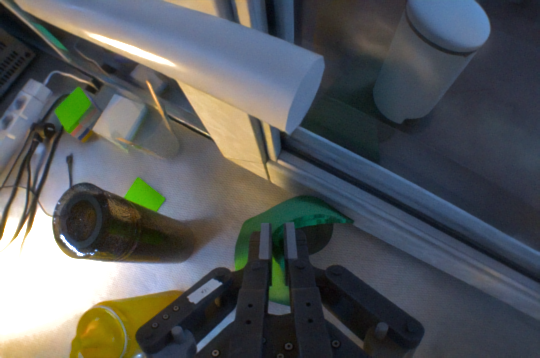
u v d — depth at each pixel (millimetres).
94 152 551
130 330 258
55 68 639
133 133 541
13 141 557
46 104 604
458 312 417
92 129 534
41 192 532
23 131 573
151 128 556
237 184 510
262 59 51
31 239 502
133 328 262
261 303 122
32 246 497
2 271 484
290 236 175
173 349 111
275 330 116
